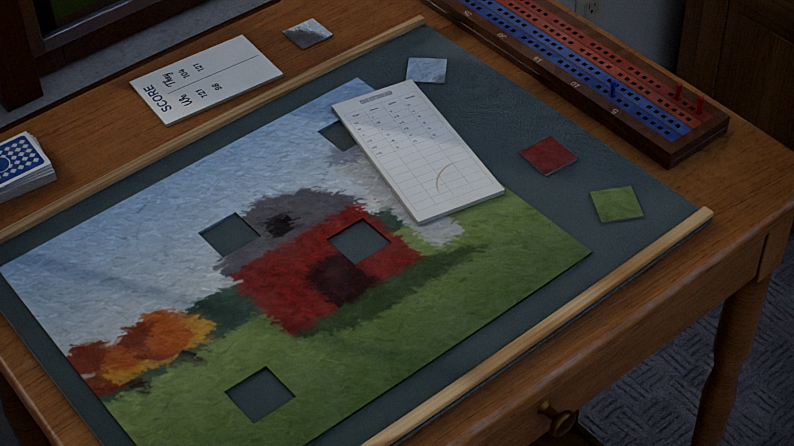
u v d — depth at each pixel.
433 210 1.107
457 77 1.261
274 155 1.178
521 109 1.220
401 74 1.268
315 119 1.215
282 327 1.019
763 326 1.937
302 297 1.043
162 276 1.066
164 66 1.308
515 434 1.046
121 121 1.242
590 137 1.185
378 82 1.260
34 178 1.164
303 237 1.095
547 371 0.988
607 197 1.119
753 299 1.254
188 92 1.266
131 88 1.282
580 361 1.001
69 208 1.138
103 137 1.225
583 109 1.224
